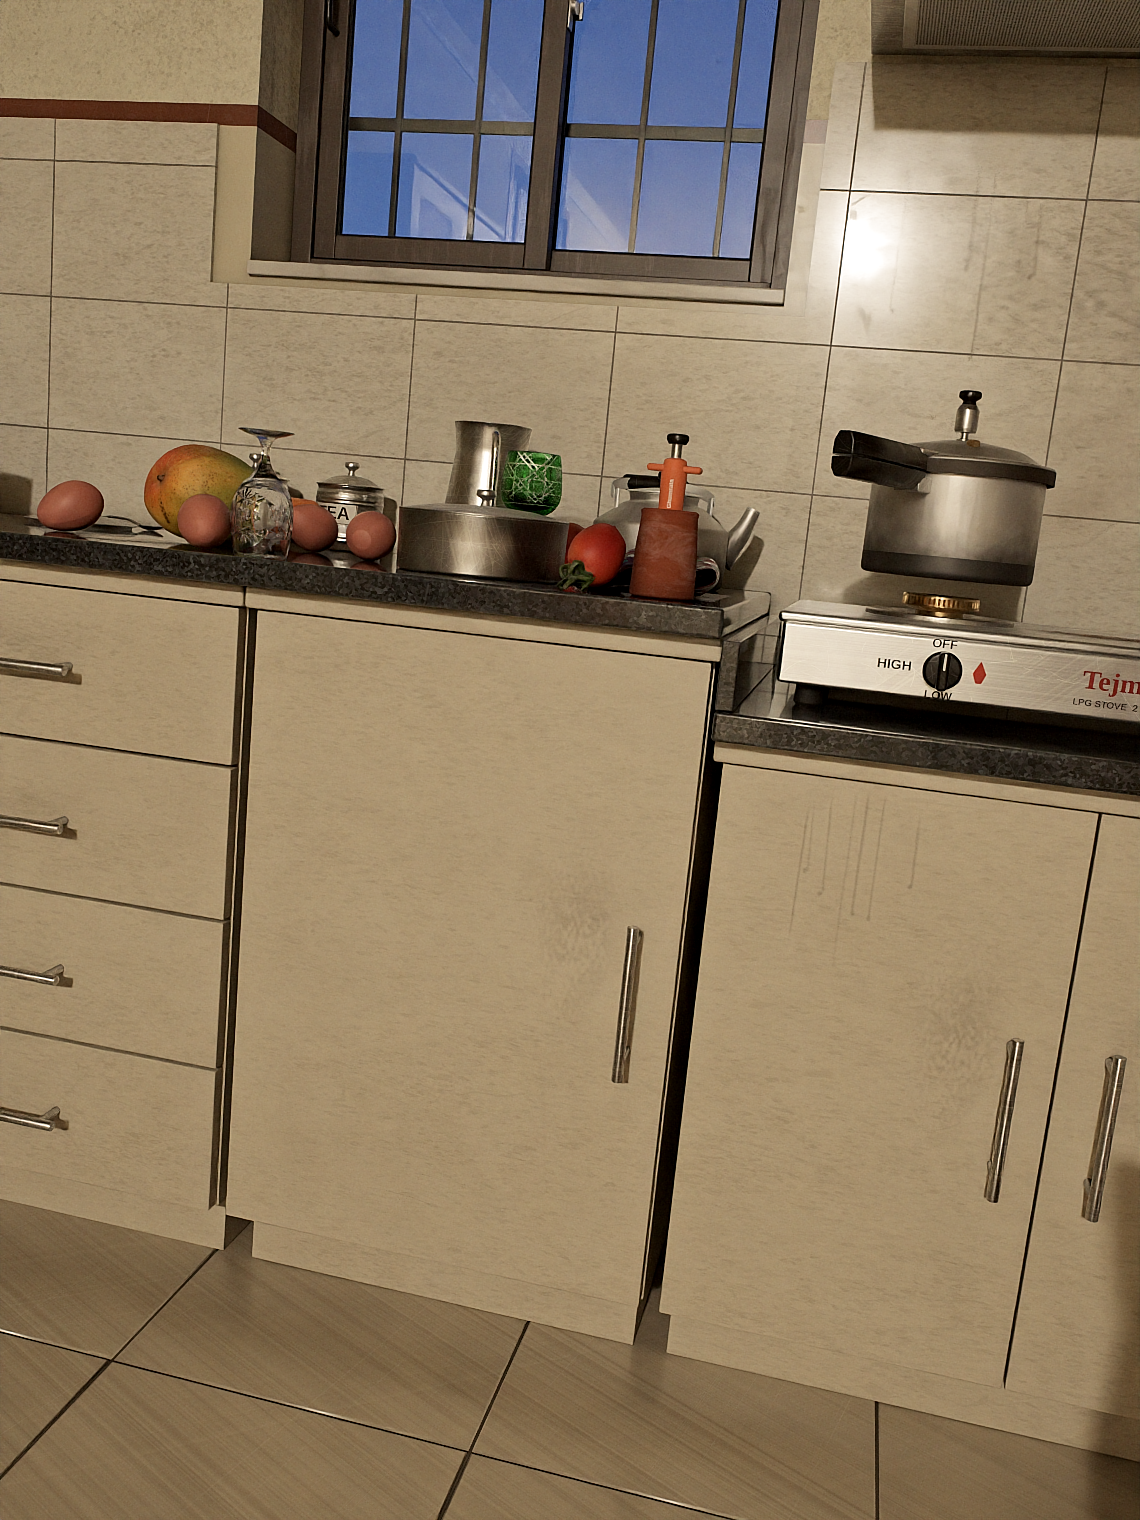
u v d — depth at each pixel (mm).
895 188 1681
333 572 1307
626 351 1790
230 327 1917
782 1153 1334
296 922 1423
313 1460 1247
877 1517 1247
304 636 1371
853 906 1279
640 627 1244
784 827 1283
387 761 1370
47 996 1511
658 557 1277
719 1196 1356
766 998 1313
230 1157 1486
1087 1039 1246
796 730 1224
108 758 1446
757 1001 1316
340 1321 1464
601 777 1319
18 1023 1526
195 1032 1473
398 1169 1439
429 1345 1436
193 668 1406
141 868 1457
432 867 1376
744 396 1763
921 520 1368
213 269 1918
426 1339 1446
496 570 1356
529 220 1938
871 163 1683
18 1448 1225
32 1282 1480
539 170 1924
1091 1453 1365
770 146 1875
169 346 1943
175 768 1429
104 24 1901
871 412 1728
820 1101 1316
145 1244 1575
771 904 1298
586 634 1288
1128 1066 1241
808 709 1325
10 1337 1382
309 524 1613
